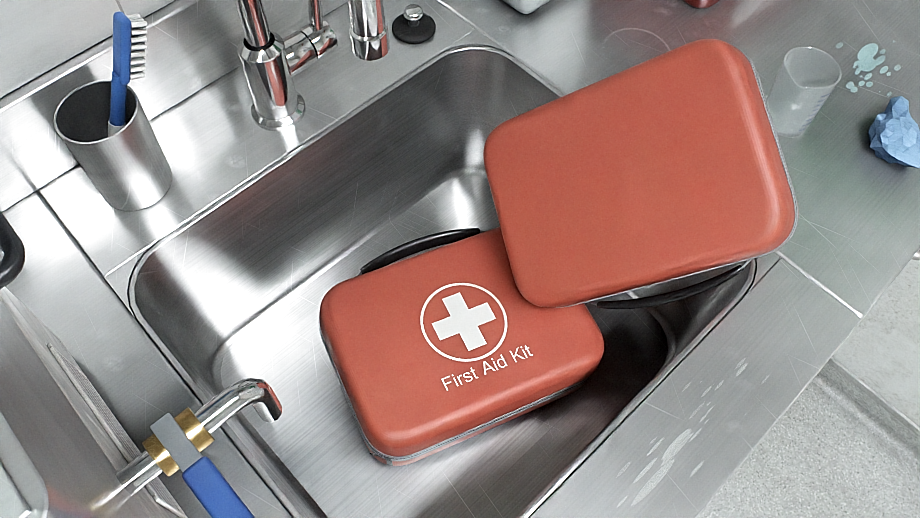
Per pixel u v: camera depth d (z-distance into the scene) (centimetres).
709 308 73.2
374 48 48.6
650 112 62.0
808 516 140.6
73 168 69.7
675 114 60.8
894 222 67.5
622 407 77.9
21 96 61.1
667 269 61.9
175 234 66.0
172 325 70.3
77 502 27.5
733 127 58.3
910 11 82.6
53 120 64.6
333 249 85.5
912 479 144.2
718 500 142.2
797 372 59.7
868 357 140.7
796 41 79.6
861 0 83.4
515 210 69.4
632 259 63.4
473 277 75.5
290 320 82.7
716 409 58.1
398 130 80.3
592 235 65.3
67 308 62.0
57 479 27.2
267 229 74.8
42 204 67.5
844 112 74.4
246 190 69.1
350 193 81.2
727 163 58.7
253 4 61.1
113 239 65.6
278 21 76.2
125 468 38.6
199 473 36.7
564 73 76.5
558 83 75.8
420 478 73.9
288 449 75.2
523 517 53.8
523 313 73.9
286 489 60.2
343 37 78.9
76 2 60.2
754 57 78.2
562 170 66.6
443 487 73.5
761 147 57.5
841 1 83.2
